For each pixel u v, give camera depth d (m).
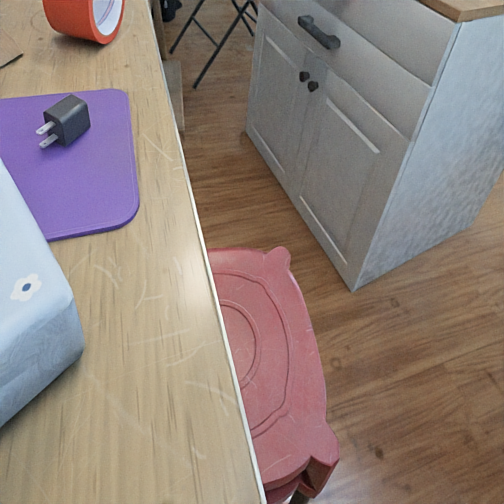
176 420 0.212
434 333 1.113
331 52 1.084
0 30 0.462
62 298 0.192
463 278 1.263
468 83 0.874
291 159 1.382
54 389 0.217
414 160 0.935
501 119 1.073
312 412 0.500
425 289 1.218
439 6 0.759
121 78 0.458
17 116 0.380
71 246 0.285
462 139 1.012
